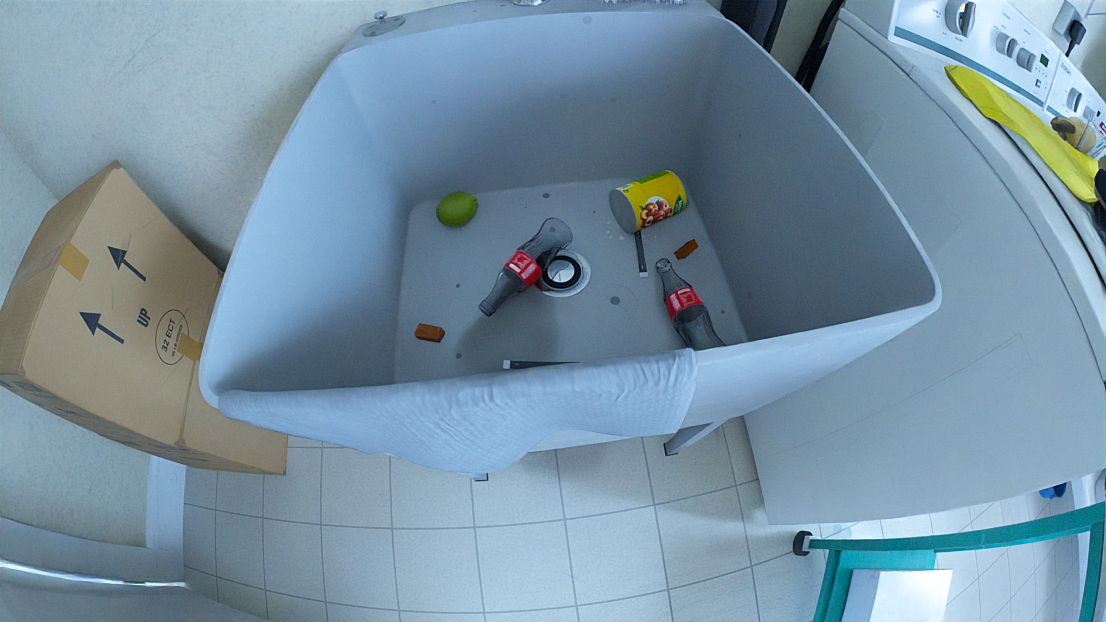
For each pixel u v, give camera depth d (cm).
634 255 61.1
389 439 22.3
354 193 46.7
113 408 40.4
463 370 52.4
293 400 18.7
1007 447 23.2
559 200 67.4
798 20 53.4
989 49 30.5
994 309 26.5
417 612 76.3
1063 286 16.8
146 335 52.2
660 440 98.7
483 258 61.7
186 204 68.2
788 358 22.4
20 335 22.6
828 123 31.3
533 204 67.1
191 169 60.9
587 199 67.4
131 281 48.8
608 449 98.2
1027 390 21.3
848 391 55.5
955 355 32.8
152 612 41.2
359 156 48.6
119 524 54.7
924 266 22.8
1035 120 24.4
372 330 47.8
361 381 42.7
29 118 26.0
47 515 29.7
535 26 44.8
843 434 56.3
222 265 90.1
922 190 35.7
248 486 90.4
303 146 34.9
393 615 75.4
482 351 53.8
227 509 85.7
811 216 36.9
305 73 52.9
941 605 41.8
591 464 96.4
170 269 60.6
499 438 25.2
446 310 57.2
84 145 41.6
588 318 55.9
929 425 36.8
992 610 51.0
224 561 76.8
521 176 66.8
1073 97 29.2
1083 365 14.0
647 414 24.0
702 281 58.4
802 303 40.1
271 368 27.4
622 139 62.5
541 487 93.7
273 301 29.0
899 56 32.7
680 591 78.3
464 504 91.5
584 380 19.2
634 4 45.5
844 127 48.0
